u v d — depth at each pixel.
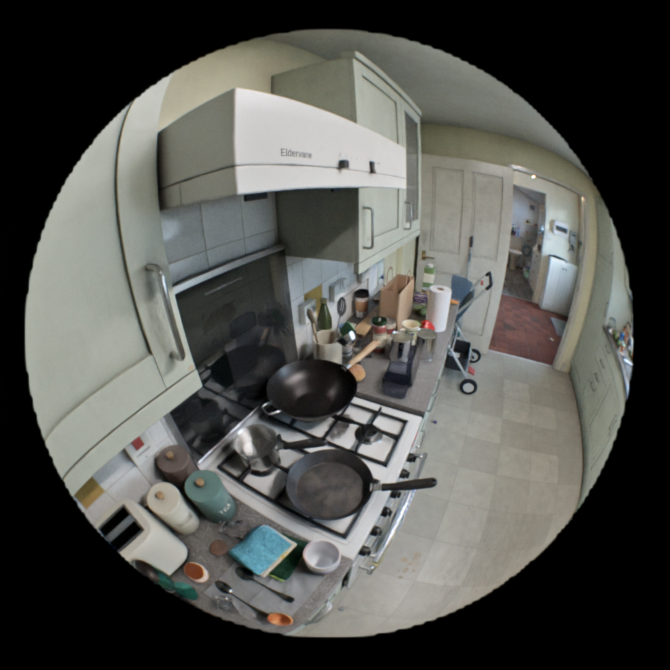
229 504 0.620
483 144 1.925
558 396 2.108
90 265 0.225
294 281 1.120
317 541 0.514
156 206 0.278
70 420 0.210
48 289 0.171
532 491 1.334
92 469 0.235
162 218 0.558
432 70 0.805
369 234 0.909
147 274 0.297
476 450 1.779
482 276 2.488
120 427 0.288
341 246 0.866
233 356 0.905
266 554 0.503
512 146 1.763
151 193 0.265
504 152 1.850
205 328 0.774
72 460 0.201
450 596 0.813
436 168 2.195
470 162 2.013
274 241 0.955
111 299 0.263
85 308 0.231
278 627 0.311
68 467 0.188
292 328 1.184
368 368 1.245
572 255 3.332
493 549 1.044
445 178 2.204
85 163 0.152
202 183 0.243
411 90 1.223
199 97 0.484
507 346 2.973
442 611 0.688
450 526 1.289
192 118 0.208
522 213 5.576
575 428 1.694
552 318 3.588
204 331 0.773
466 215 2.287
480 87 0.821
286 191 0.863
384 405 1.077
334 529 0.638
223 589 0.410
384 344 1.324
